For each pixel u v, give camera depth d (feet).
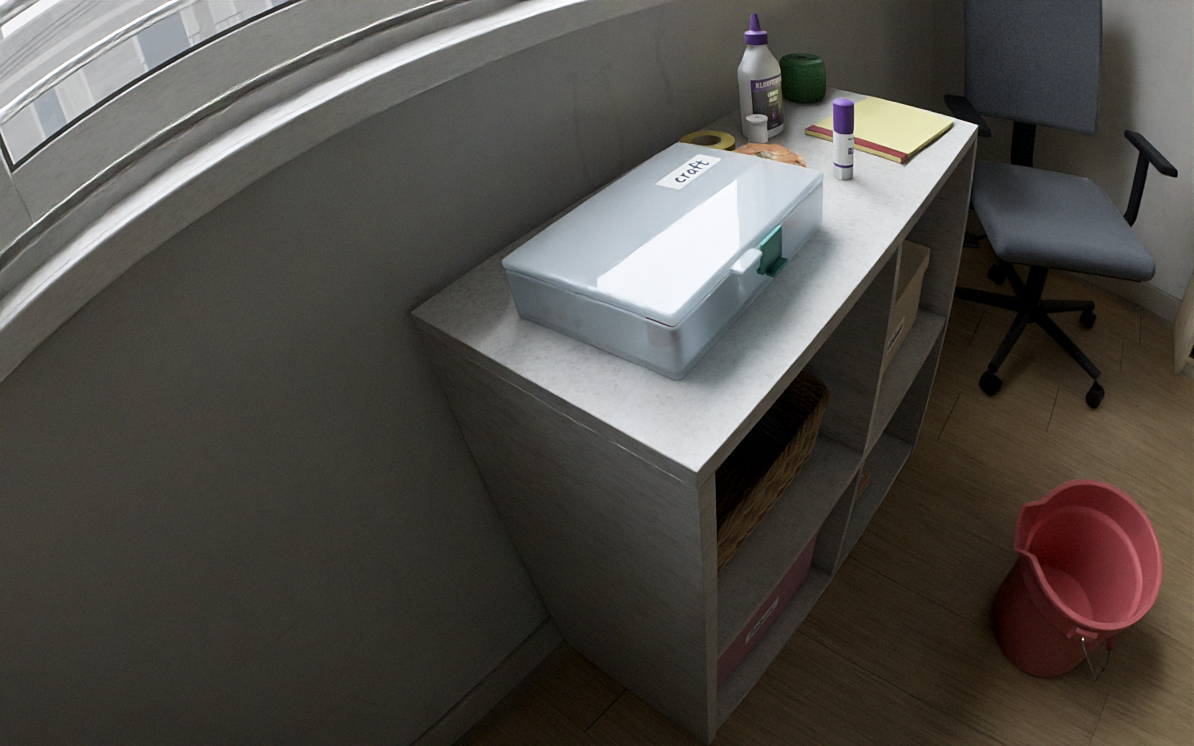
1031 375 4.461
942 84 5.252
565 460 1.805
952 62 4.996
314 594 2.141
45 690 1.270
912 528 3.759
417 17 1.887
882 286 2.137
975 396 4.439
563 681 3.472
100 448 1.334
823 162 2.308
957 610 3.257
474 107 1.876
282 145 1.395
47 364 1.137
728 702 3.086
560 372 1.639
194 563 1.692
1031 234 3.499
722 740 3.041
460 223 2.039
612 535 1.920
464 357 1.868
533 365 1.677
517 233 2.244
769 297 1.724
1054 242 3.412
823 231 1.934
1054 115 3.824
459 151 1.912
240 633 1.917
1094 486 2.721
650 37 2.300
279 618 2.042
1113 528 2.697
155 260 1.308
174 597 1.658
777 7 2.850
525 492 2.262
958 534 3.634
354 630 2.368
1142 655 2.539
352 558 2.230
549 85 2.055
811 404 2.804
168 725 1.734
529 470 2.079
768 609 3.115
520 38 1.788
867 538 3.790
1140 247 3.231
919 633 3.225
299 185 1.555
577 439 1.658
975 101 4.059
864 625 3.361
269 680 2.088
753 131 2.423
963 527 3.661
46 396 1.157
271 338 1.676
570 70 2.091
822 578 3.524
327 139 1.490
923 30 4.692
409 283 1.984
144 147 1.412
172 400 1.484
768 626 3.330
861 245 1.848
